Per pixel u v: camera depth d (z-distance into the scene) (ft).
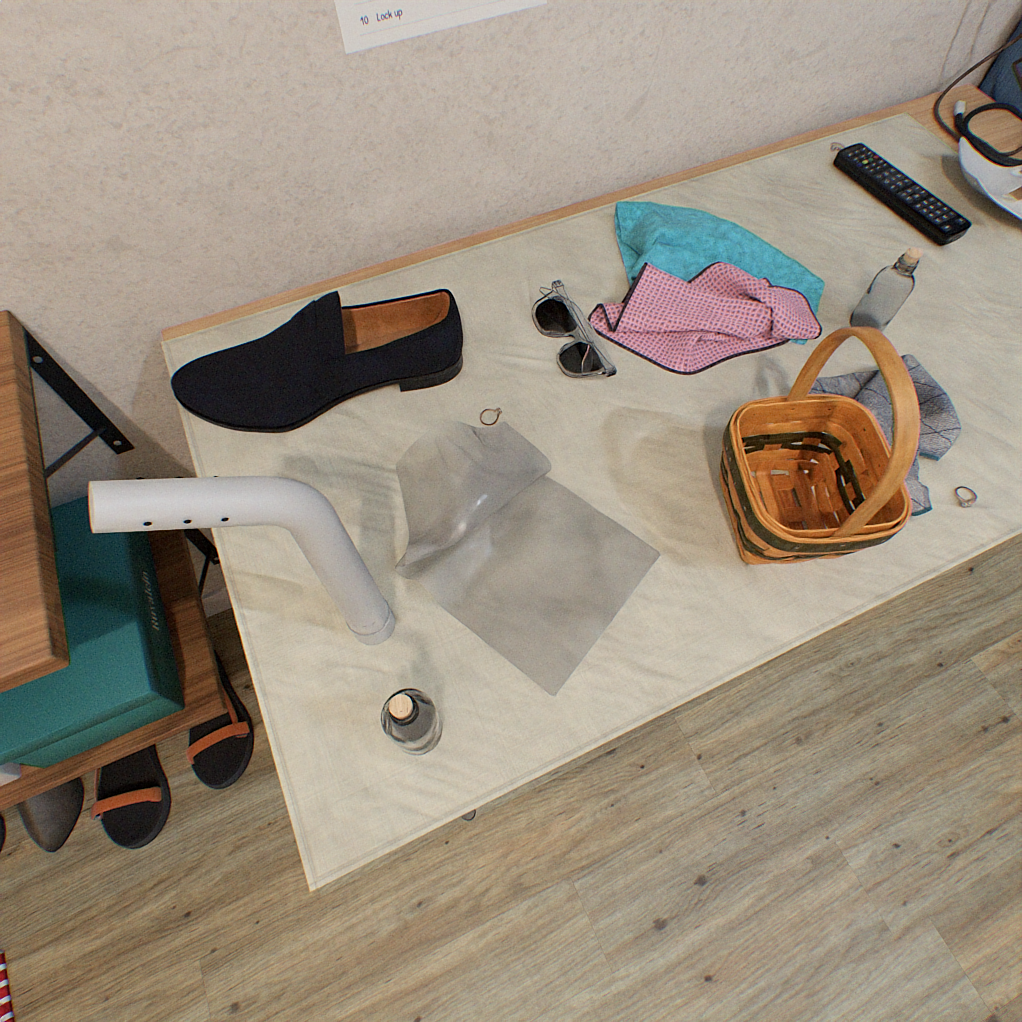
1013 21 3.086
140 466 3.007
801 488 2.051
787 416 1.882
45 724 2.433
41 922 3.537
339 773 1.652
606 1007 3.377
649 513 2.017
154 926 3.532
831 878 3.663
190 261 2.300
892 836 3.767
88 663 2.543
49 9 1.609
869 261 2.564
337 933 3.523
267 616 1.849
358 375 2.106
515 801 3.841
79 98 1.780
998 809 3.839
